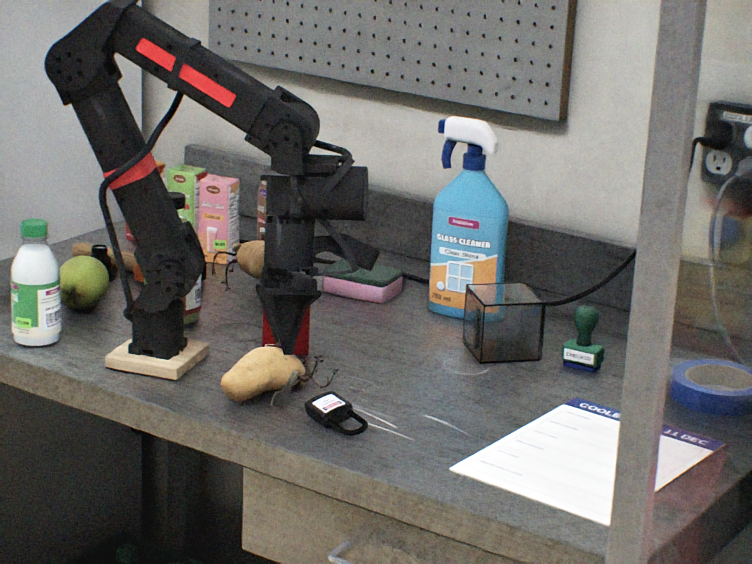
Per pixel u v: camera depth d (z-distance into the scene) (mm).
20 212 2431
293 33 2451
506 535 1660
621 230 2258
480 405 1930
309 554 1831
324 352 2066
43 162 2448
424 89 2348
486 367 2043
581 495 1714
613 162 2240
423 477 1743
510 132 2317
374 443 1818
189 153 2624
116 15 1841
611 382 2015
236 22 2506
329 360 2042
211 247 2365
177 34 1887
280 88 1915
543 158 2298
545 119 2281
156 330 1967
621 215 2252
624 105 2210
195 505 2761
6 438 2510
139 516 2824
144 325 1968
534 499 1704
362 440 1824
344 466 1761
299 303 1916
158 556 2526
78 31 1850
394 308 2228
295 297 1914
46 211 2476
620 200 2248
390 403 1924
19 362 2002
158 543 2917
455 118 2144
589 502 1700
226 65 1892
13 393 2502
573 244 2277
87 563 2499
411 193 2436
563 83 2230
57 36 2416
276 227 1909
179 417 1874
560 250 2291
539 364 2060
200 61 1866
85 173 2529
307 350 2050
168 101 2654
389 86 2380
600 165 2252
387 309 2223
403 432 1849
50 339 2043
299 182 1899
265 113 1881
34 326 2027
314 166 1895
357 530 1784
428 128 2391
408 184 2435
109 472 2731
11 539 2568
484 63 2283
